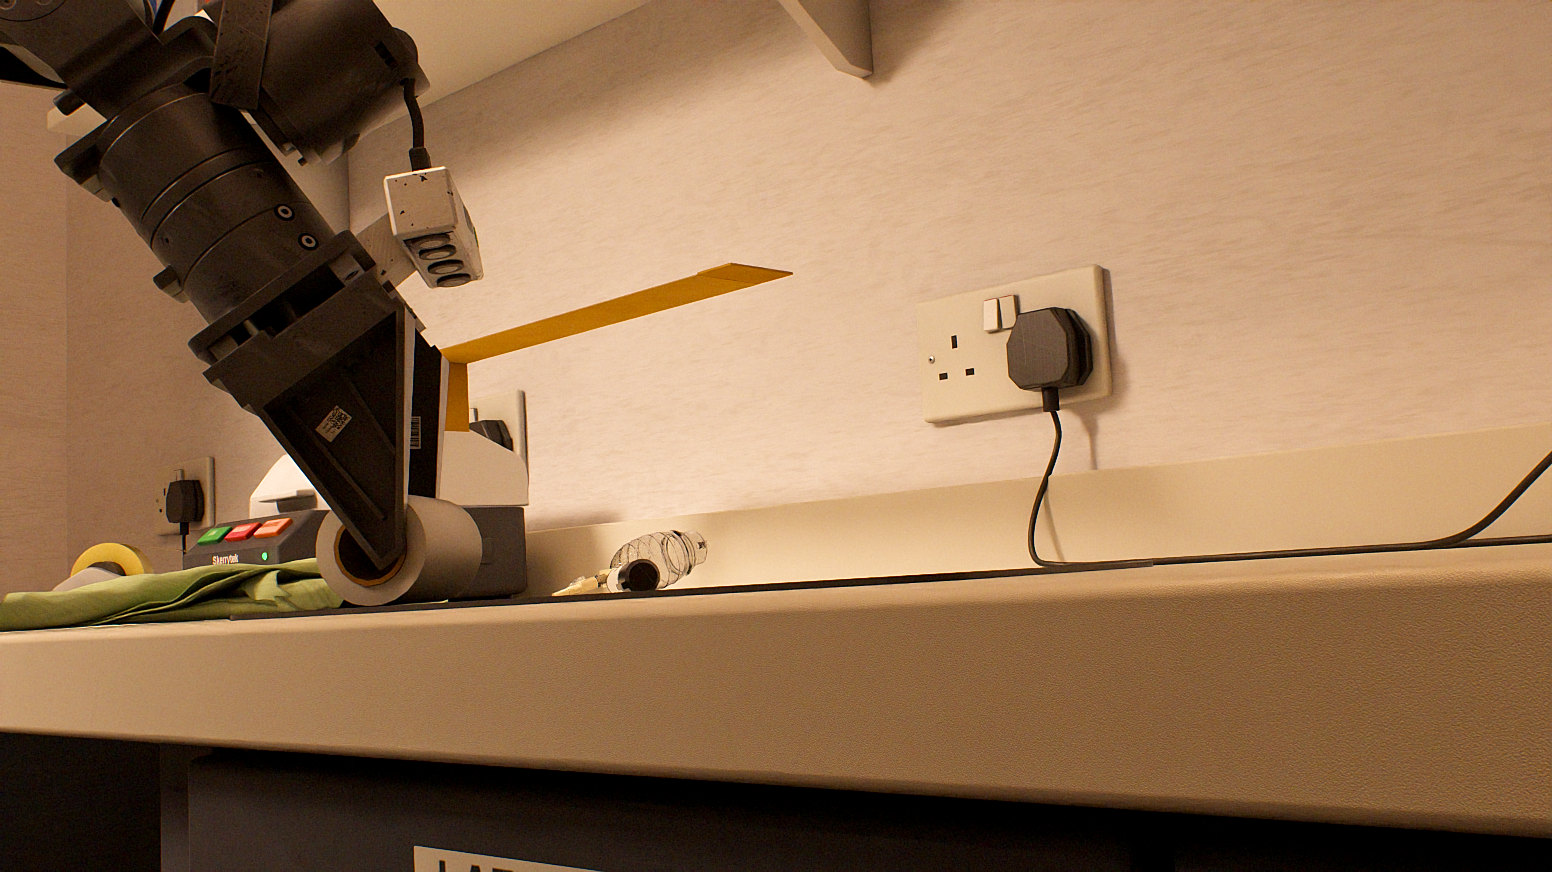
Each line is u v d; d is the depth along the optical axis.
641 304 0.869
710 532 1.107
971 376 0.974
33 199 2.026
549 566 1.237
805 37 1.104
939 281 1.008
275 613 0.520
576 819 0.299
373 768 0.360
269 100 0.567
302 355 0.523
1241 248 0.859
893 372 1.032
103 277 1.962
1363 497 0.773
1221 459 0.829
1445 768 0.170
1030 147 0.962
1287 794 0.182
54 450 2.007
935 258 1.012
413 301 1.451
